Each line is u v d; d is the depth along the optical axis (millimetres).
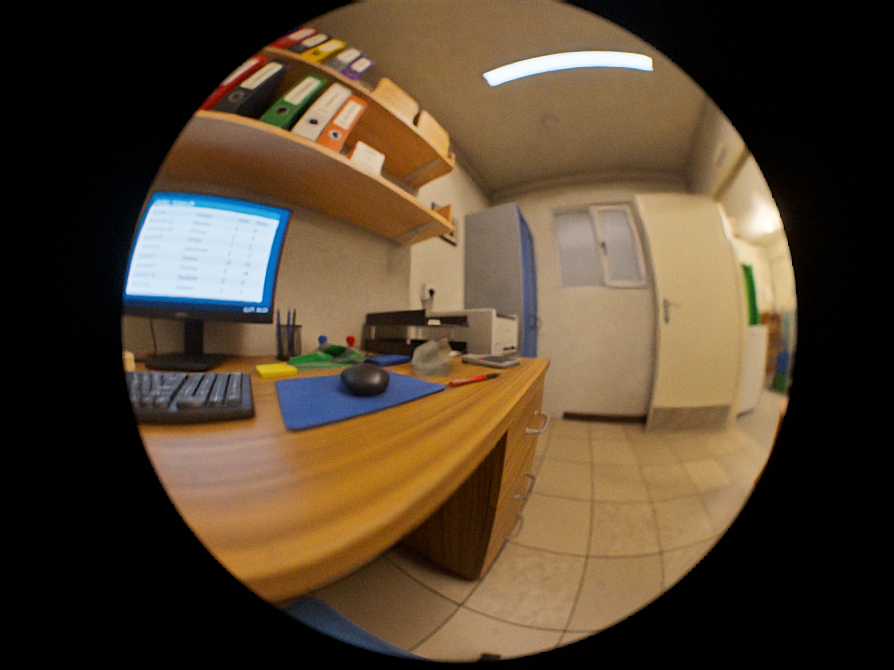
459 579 254
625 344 1248
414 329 1005
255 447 71
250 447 68
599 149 1010
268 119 119
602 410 1310
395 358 484
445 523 309
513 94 705
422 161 738
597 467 762
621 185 1172
